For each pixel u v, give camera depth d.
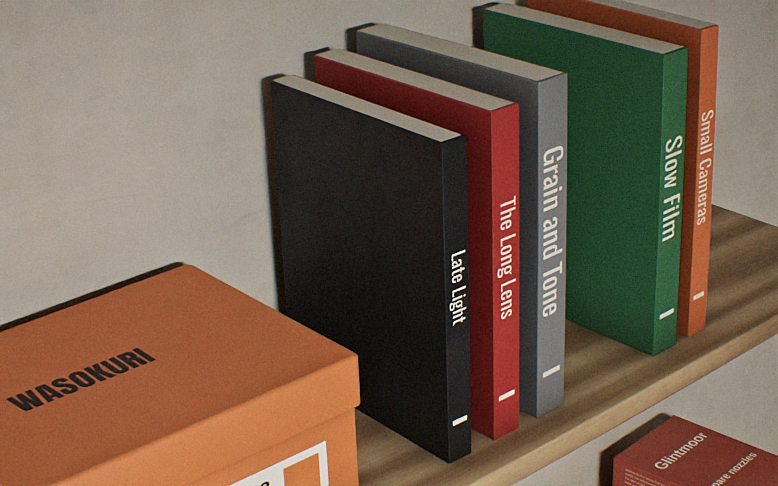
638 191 1.128
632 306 1.169
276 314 0.996
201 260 1.119
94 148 1.027
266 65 1.107
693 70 1.109
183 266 1.072
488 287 1.017
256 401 0.891
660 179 1.107
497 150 0.976
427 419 1.041
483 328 1.034
